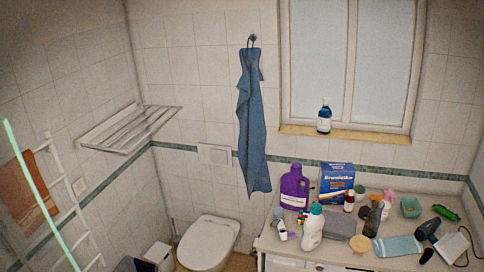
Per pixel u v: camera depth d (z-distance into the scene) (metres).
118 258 1.886
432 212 1.340
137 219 2.081
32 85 1.196
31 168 1.121
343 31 1.434
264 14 1.437
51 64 1.282
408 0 1.205
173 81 1.847
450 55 1.133
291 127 1.732
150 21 1.710
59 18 1.281
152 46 1.787
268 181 1.799
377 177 1.588
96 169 1.653
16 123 1.135
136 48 1.840
